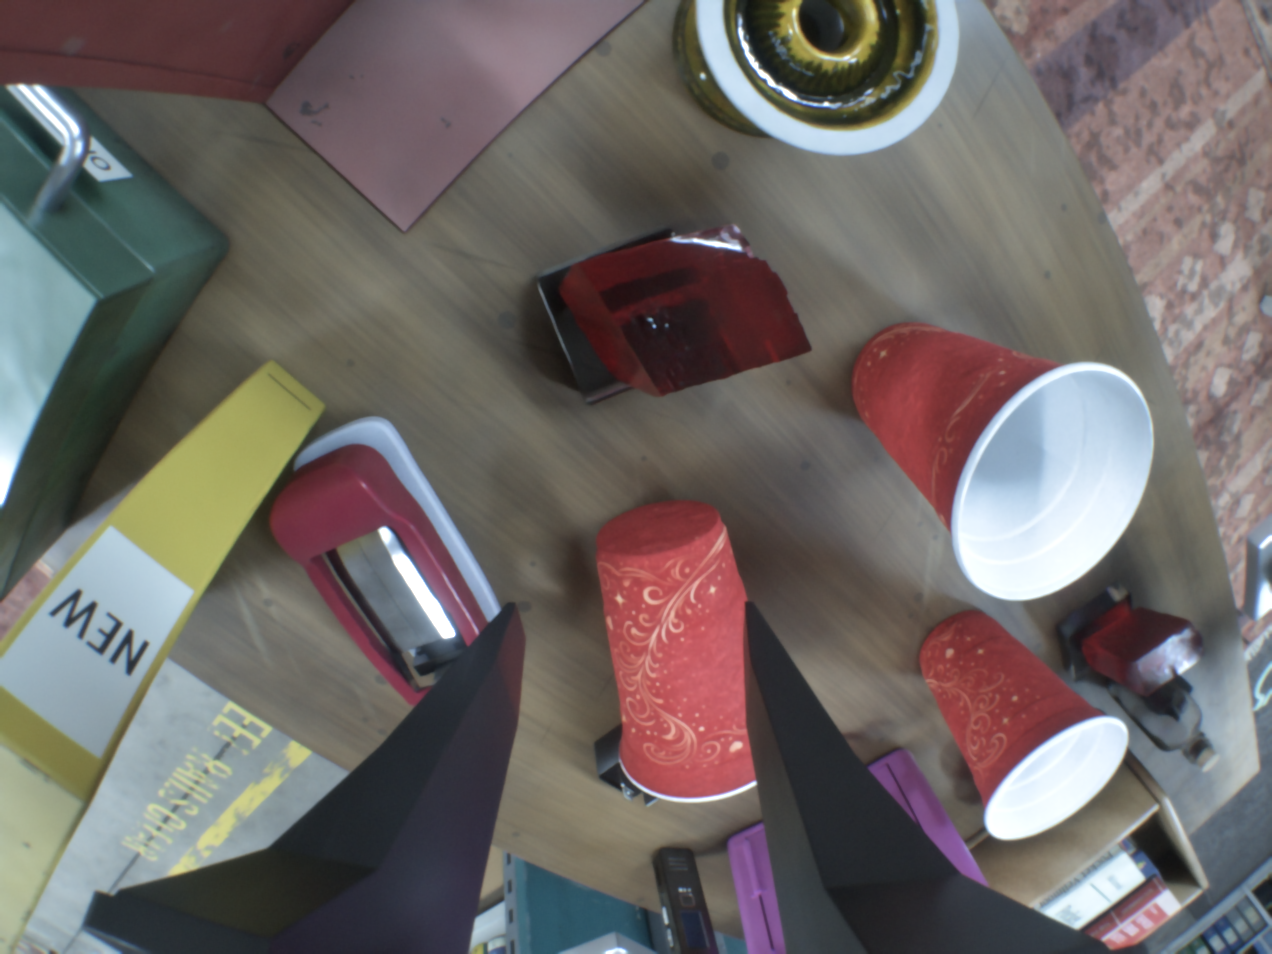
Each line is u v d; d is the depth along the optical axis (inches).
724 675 10.34
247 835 54.20
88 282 5.23
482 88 8.33
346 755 12.94
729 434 11.30
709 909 17.73
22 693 3.31
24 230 4.71
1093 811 16.44
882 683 14.58
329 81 7.85
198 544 5.85
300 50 7.39
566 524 11.48
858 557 12.88
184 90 5.47
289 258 8.85
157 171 7.83
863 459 11.96
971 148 9.84
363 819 3.07
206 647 11.28
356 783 3.29
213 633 11.18
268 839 54.77
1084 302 11.39
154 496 5.70
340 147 8.28
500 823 14.53
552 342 10.14
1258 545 15.00
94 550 4.67
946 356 8.87
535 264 9.60
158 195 7.41
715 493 11.72
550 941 31.01
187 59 5.08
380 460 9.34
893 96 7.24
